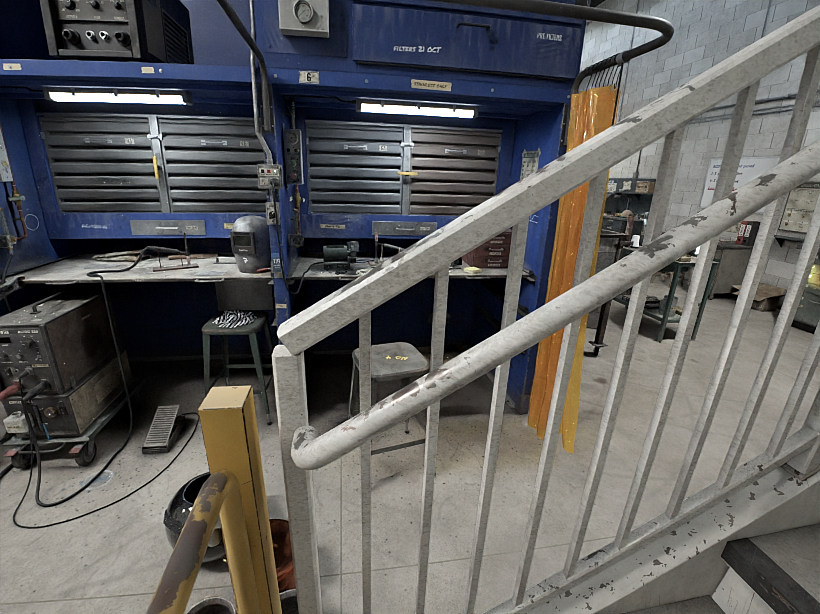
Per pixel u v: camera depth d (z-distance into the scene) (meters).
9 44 1.864
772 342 0.666
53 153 2.036
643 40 6.828
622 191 7.515
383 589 1.342
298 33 1.544
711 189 5.638
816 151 0.457
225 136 2.183
